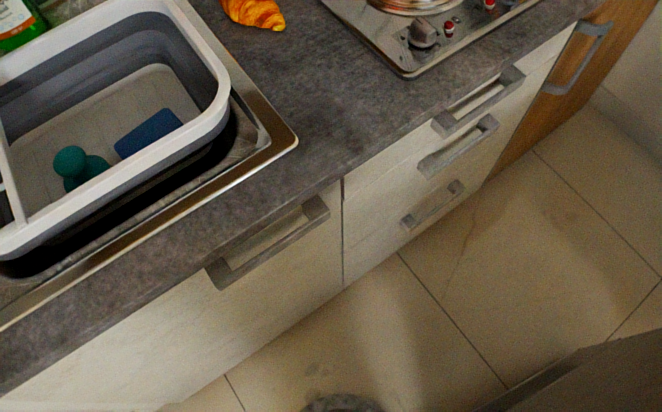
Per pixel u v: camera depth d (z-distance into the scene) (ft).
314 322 4.001
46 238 1.526
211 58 1.698
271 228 1.832
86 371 1.790
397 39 1.893
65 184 1.781
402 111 1.735
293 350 3.889
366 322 3.974
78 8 2.181
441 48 1.854
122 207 2.143
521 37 1.898
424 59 1.829
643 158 4.611
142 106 2.109
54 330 1.384
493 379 3.657
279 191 1.594
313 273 2.771
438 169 2.340
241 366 3.842
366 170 1.993
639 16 3.172
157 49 2.104
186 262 1.481
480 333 3.857
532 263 4.137
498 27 1.917
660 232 4.183
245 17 1.954
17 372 1.318
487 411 3.157
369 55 1.888
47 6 2.191
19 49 1.809
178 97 2.121
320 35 1.963
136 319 1.701
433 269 4.176
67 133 2.059
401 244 3.826
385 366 3.776
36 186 1.922
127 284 1.452
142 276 1.464
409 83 1.801
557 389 2.661
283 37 1.970
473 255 4.217
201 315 2.116
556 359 3.692
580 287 3.987
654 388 1.645
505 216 4.392
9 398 1.542
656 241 4.141
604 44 3.086
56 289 1.438
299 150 1.674
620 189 4.449
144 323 1.777
